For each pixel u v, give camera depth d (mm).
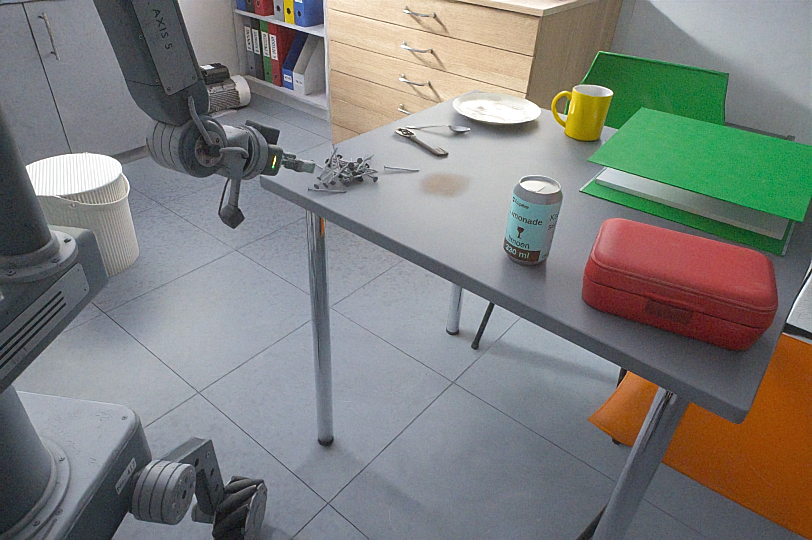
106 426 874
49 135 2322
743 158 961
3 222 533
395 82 2286
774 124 2129
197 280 1944
